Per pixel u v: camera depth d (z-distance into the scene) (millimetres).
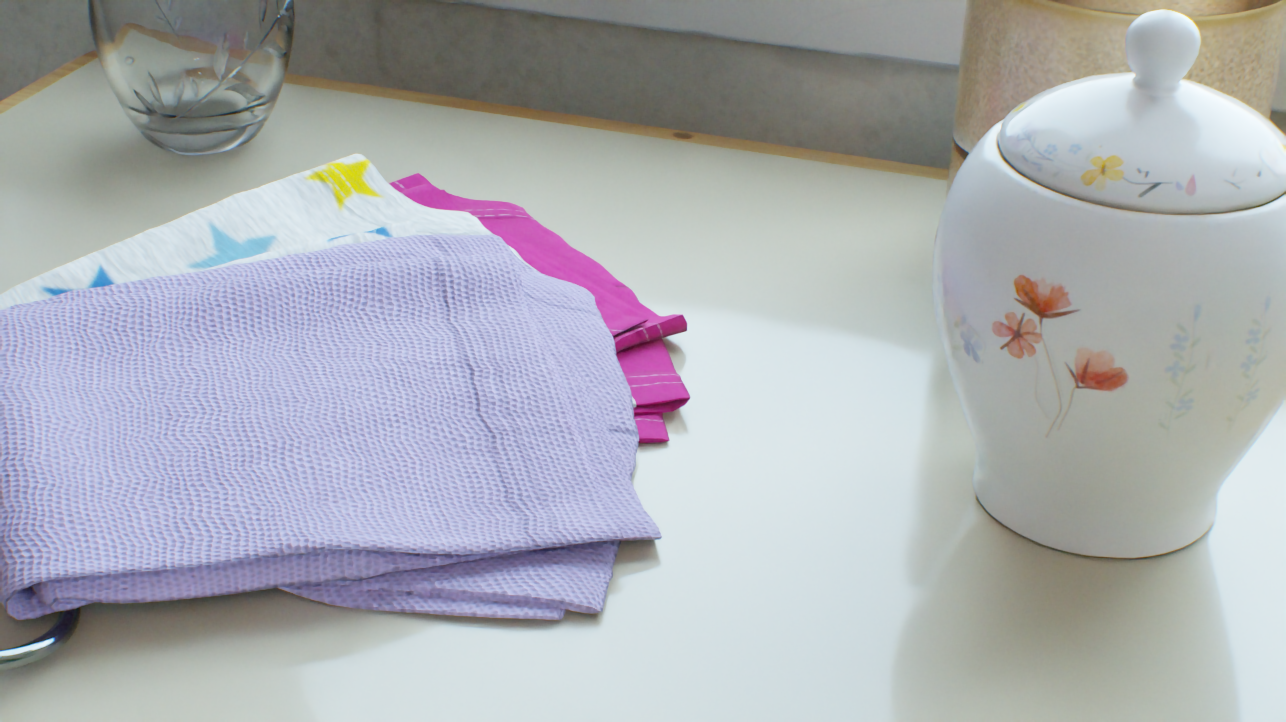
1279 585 525
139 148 767
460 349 579
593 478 547
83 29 955
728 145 785
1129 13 588
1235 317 482
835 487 563
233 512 510
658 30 860
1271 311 486
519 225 701
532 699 476
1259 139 495
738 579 522
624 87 878
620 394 585
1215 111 498
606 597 513
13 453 515
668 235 709
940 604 514
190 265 640
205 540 499
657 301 663
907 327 650
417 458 541
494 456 548
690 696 478
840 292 672
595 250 696
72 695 473
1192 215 480
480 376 570
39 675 479
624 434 572
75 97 813
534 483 541
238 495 515
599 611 504
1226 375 489
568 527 524
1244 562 534
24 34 968
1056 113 504
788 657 492
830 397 608
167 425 536
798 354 632
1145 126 491
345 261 626
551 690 479
